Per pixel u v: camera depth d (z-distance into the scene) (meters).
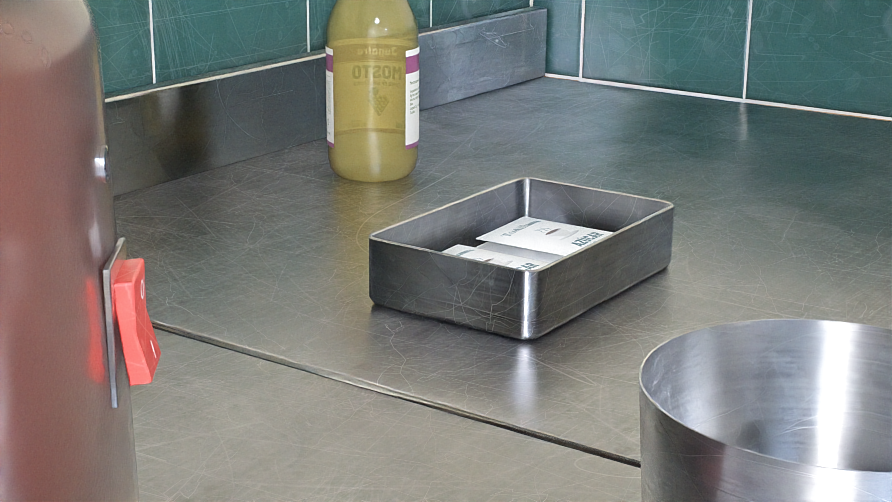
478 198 0.758
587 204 0.774
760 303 0.699
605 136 1.043
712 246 0.788
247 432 0.551
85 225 0.375
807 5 1.124
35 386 0.355
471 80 1.170
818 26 1.123
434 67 1.124
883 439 0.501
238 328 0.659
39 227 0.351
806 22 1.127
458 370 0.613
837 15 1.112
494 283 0.644
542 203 0.790
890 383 0.496
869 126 1.082
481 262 0.646
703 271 0.746
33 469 0.357
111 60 0.877
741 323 0.498
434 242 0.730
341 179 0.918
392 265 0.675
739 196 0.888
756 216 0.845
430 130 1.056
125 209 0.846
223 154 0.944
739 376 0.503
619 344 0.644
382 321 0.670
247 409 0.572
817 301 0.703
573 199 0.778
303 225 0.818
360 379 0.603
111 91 0.881
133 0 0.883
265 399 0.582
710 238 0.802
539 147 1.008
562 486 0.511
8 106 0.336
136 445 0.540
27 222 0.346
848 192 0.899
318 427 0.556
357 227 0.816
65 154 0.361
